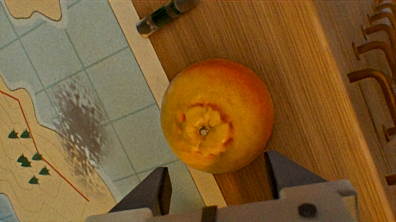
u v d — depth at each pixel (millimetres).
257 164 368
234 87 294
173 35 362
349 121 329
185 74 309
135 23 370
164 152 398
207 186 392
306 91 335
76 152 436
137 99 392
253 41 338
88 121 418
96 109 413
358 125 330
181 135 300
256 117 297
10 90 445
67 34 400
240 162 308
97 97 408
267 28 331
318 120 338
